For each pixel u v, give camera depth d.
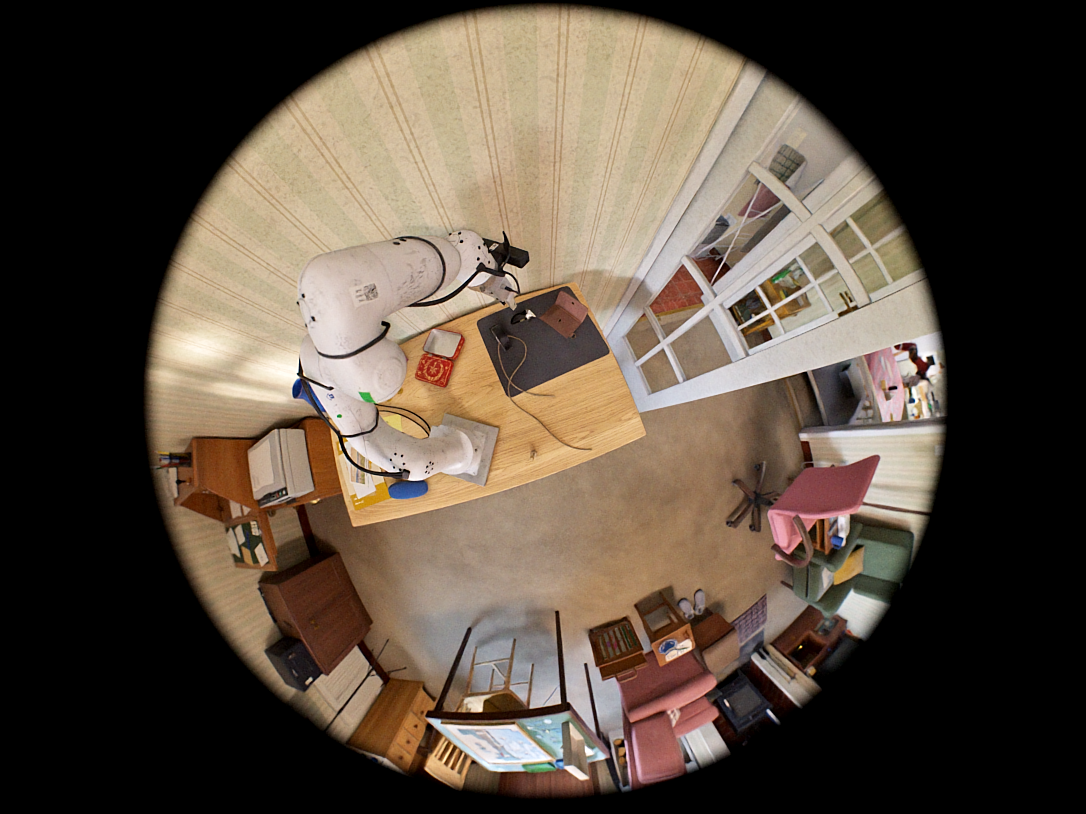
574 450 0.564
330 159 0.113
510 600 1.098
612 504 1.232
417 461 0.283
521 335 0.618
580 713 0.811
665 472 1.265
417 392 0.589
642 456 1.285
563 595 1.109
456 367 0.603
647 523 1.204
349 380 0.144
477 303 0.628
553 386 0.594
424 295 0.201
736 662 0.844
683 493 1.236
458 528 1.194
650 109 0.159
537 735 0.327
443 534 1.183
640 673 0.703
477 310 0.664
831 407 1.111
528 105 0.149
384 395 0.181
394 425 0.570
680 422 1.324
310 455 0.665
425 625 1.021
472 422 0.562
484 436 0.551
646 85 0.117
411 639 0.978
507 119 0.165
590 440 0.568
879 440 0.539
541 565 1.155
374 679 0.685
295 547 0.901
